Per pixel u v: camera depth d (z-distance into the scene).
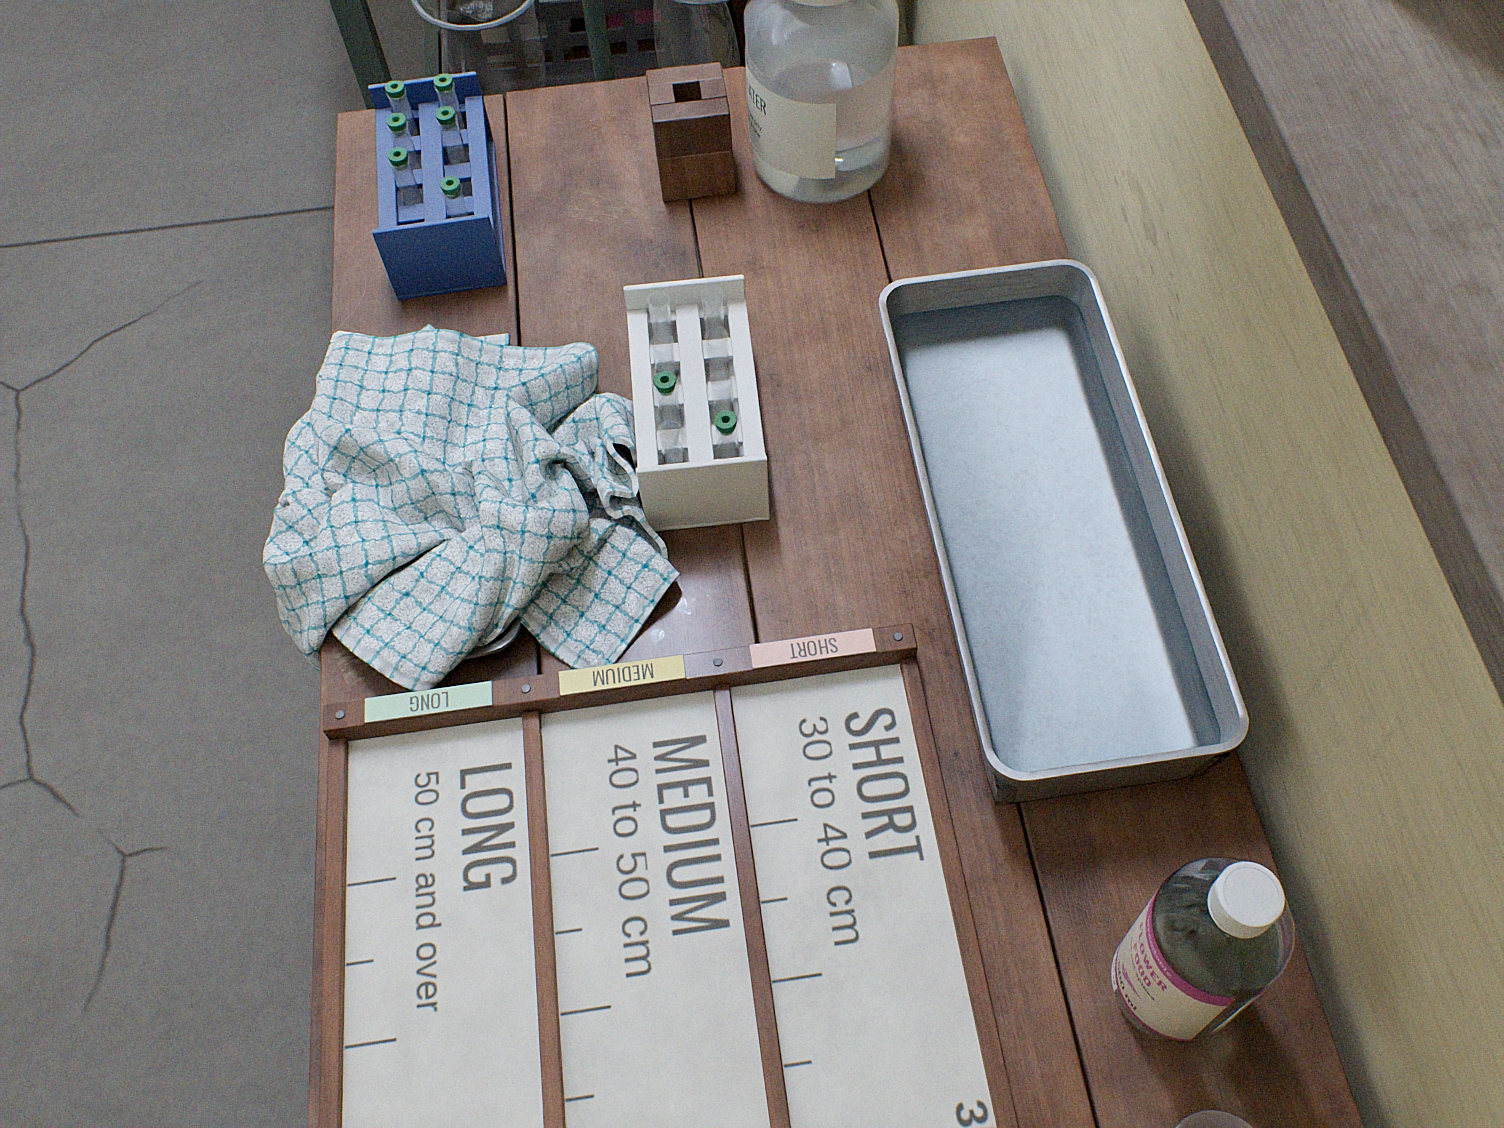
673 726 0.944
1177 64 0.939
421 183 1.157
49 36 2.584
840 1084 0.823
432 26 2.285
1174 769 0.898
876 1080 0.824
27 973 1.693
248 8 2.614
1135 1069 0.836
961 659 0.956
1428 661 0.714
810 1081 0.824
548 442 0.991
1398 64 0.440
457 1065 0.833
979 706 0.878
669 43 2.154
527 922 0.877
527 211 1.209
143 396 2.145
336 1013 0.841
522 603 0.957
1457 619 0.681
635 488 0.999
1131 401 0.999
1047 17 1.216
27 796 1.811
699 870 0.892
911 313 1.084
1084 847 0.907
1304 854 0.903
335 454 1.004
